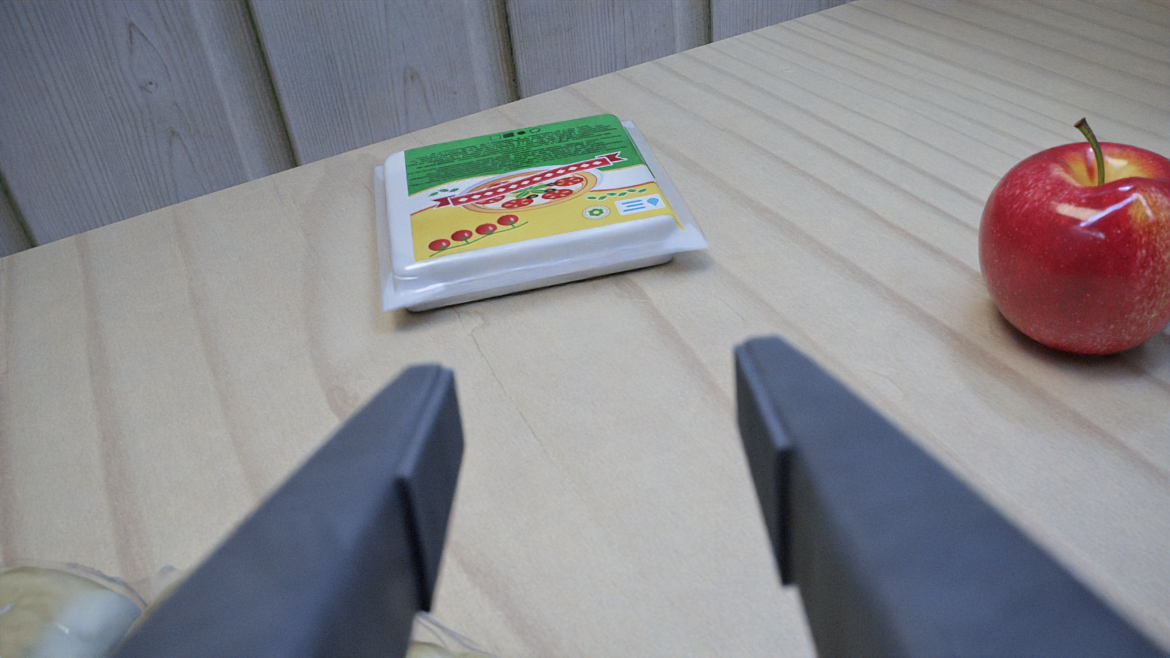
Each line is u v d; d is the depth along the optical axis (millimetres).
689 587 292
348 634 60
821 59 610
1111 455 317
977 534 59
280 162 552
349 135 563
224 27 502
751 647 273
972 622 50
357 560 65
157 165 520
